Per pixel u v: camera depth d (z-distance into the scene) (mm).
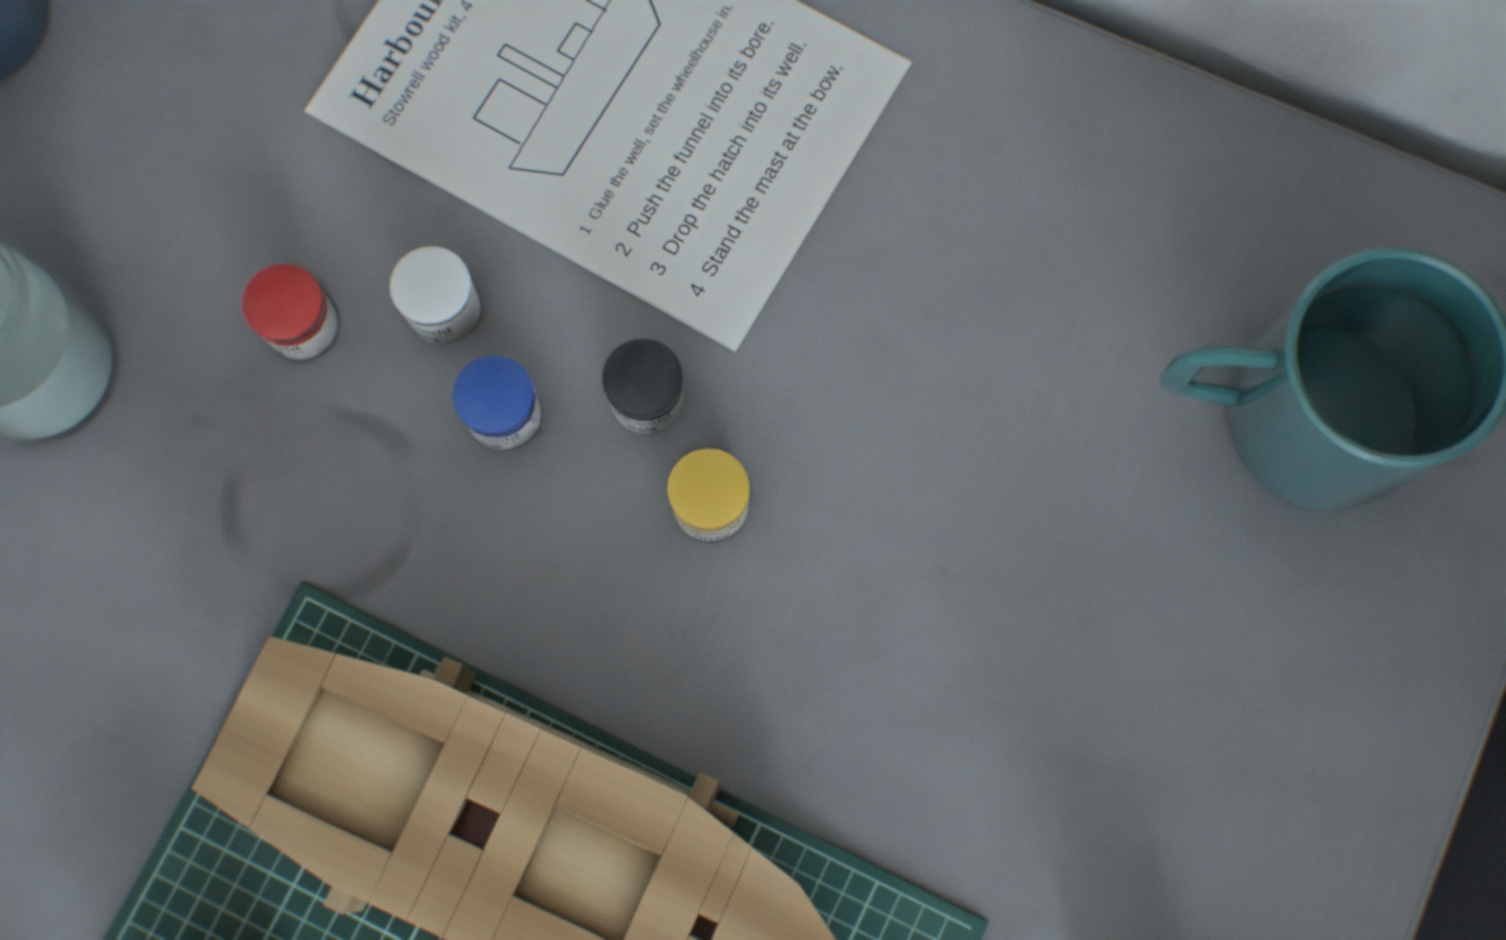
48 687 742
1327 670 744
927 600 749
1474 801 1034
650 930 659
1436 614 748
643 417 737
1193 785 733
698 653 745
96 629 747
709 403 767
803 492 759
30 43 791
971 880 726
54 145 792
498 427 729
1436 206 785
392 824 673
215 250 782
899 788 733
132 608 749
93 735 738
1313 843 729
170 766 735
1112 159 790
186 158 790
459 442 763
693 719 739
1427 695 741
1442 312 706
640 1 804
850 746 737
